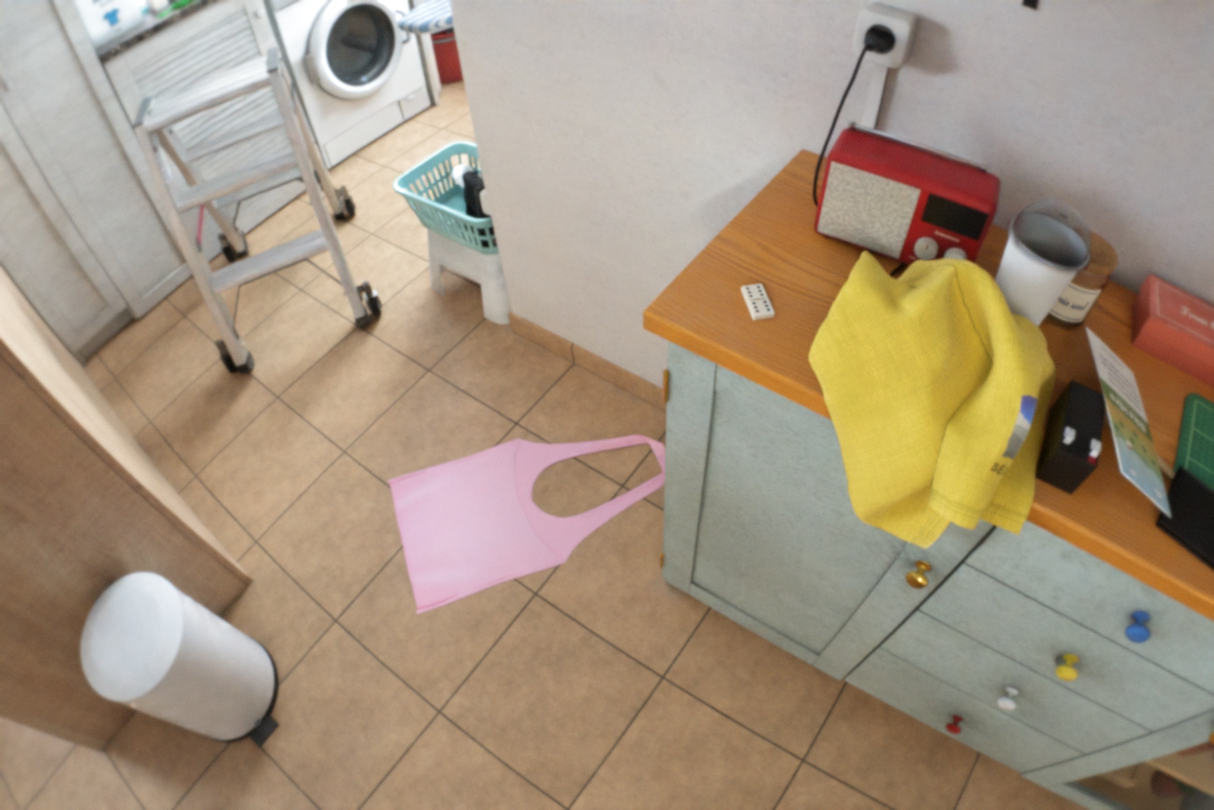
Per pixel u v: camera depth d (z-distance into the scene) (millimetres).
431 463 1594
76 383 1260
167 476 1564
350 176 2412
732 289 729
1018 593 688
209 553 1238
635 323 1507
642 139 1104
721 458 878
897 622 900
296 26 1967
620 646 1318
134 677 875
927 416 579
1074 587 622
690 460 917
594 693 1257
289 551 1441
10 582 811
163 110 1367
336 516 1501
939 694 989
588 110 1123
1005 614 731
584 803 1122
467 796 1124
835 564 899
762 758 1170
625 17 934
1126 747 765
